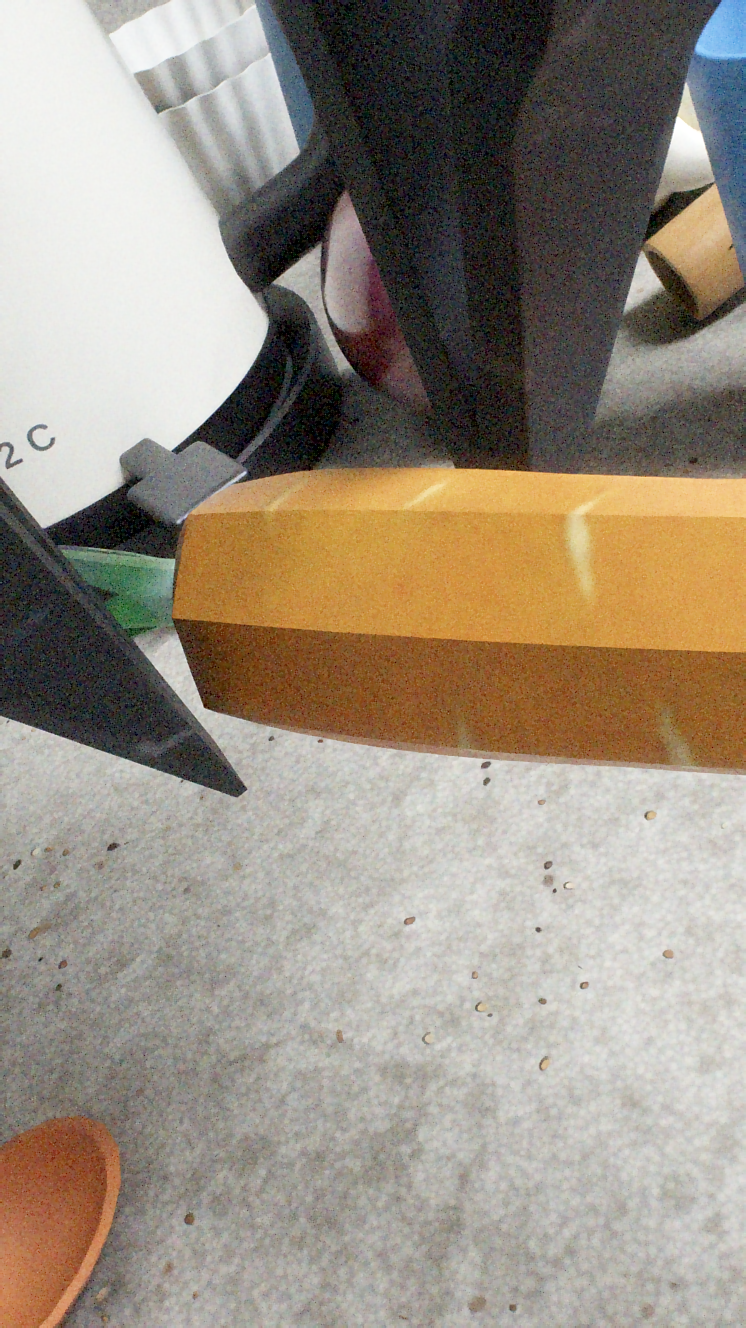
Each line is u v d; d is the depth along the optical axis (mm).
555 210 107
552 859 234
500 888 234
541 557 102
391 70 123
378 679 113
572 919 223
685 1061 196
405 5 122
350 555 113
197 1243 205
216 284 350
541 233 108
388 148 125
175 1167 217
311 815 267
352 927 240
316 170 350
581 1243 182
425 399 329
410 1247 191
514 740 107
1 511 99
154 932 259
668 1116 191
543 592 101
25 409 319
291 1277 195
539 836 239
